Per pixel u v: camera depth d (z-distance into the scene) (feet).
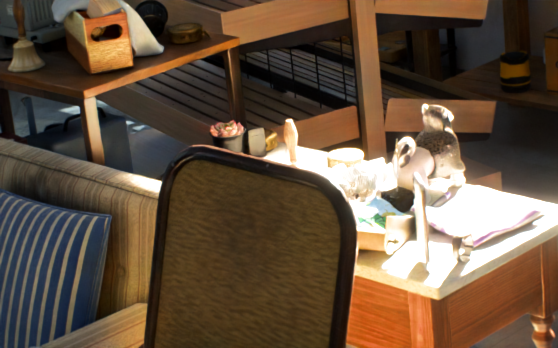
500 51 20.182
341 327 8.143
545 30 19.560
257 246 8.590
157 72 11.280
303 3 14.030
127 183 10.330
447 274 9.111
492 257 9.278
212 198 8.837
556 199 16.757
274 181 8.489
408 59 20.016
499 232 9.509
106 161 12.480
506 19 19.500
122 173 10.494
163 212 9.096
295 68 16.974
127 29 11.154
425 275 9.129
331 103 15.543
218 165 8.797
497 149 18.412
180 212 9.029
